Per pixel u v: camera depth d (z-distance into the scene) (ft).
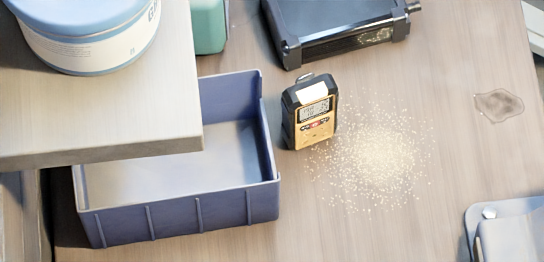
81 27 4.722
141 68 5.093
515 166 6.574
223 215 6.333
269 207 6.336
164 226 6.335
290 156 6.608
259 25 6.876
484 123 6.660
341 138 6.639
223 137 6.635
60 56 4.964
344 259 6.409
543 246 6.109
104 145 4.983
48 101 5.047
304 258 6.414
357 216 6.488
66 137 4.992
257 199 6.240
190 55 5.110
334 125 6.535
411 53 6.807
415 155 6.601
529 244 6.157
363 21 6.660
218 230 6.471
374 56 6.803
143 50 5.086
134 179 6.559
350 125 6.665
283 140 6.639
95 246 6.407
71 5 4.746
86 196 6.500
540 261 6.106
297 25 6.670
